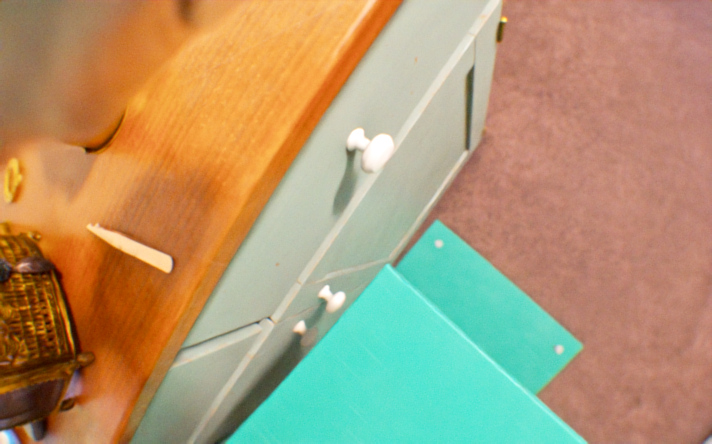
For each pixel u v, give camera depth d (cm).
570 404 75.3
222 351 30.5
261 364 43.3
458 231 89.7
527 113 84.9
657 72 71.9
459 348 24.6
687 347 65.1
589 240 77.4
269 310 34.2
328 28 14.9
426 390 25.2
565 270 79.1
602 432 71.1
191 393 30.5
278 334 40.6
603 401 72.2
